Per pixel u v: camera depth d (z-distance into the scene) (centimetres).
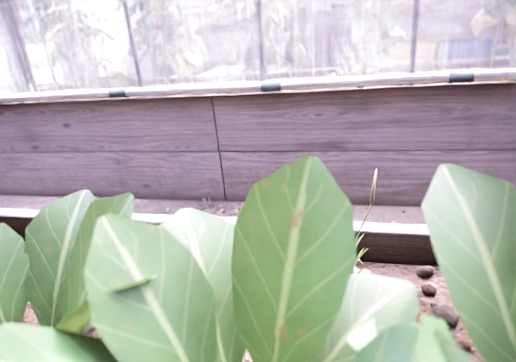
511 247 20.9
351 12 323.7
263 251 22.0
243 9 187.6
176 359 20.5
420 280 39.1
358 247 42.7
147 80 246.4
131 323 19.3
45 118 159.0
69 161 165.5
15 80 506.7
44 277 28.3
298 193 21.5
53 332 18.2
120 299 19.3
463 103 120.8
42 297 27.9
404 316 19.1
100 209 25.2
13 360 15.2
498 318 19.8
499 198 21.5
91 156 161.8
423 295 36.8
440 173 21.8
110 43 418.9
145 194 163.7
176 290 21.6
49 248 29.0
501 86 116.4
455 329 33.1
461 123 123.4
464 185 21.8
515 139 121.6
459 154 127.5
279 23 410.7
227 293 23.4
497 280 20.3
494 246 20.8
